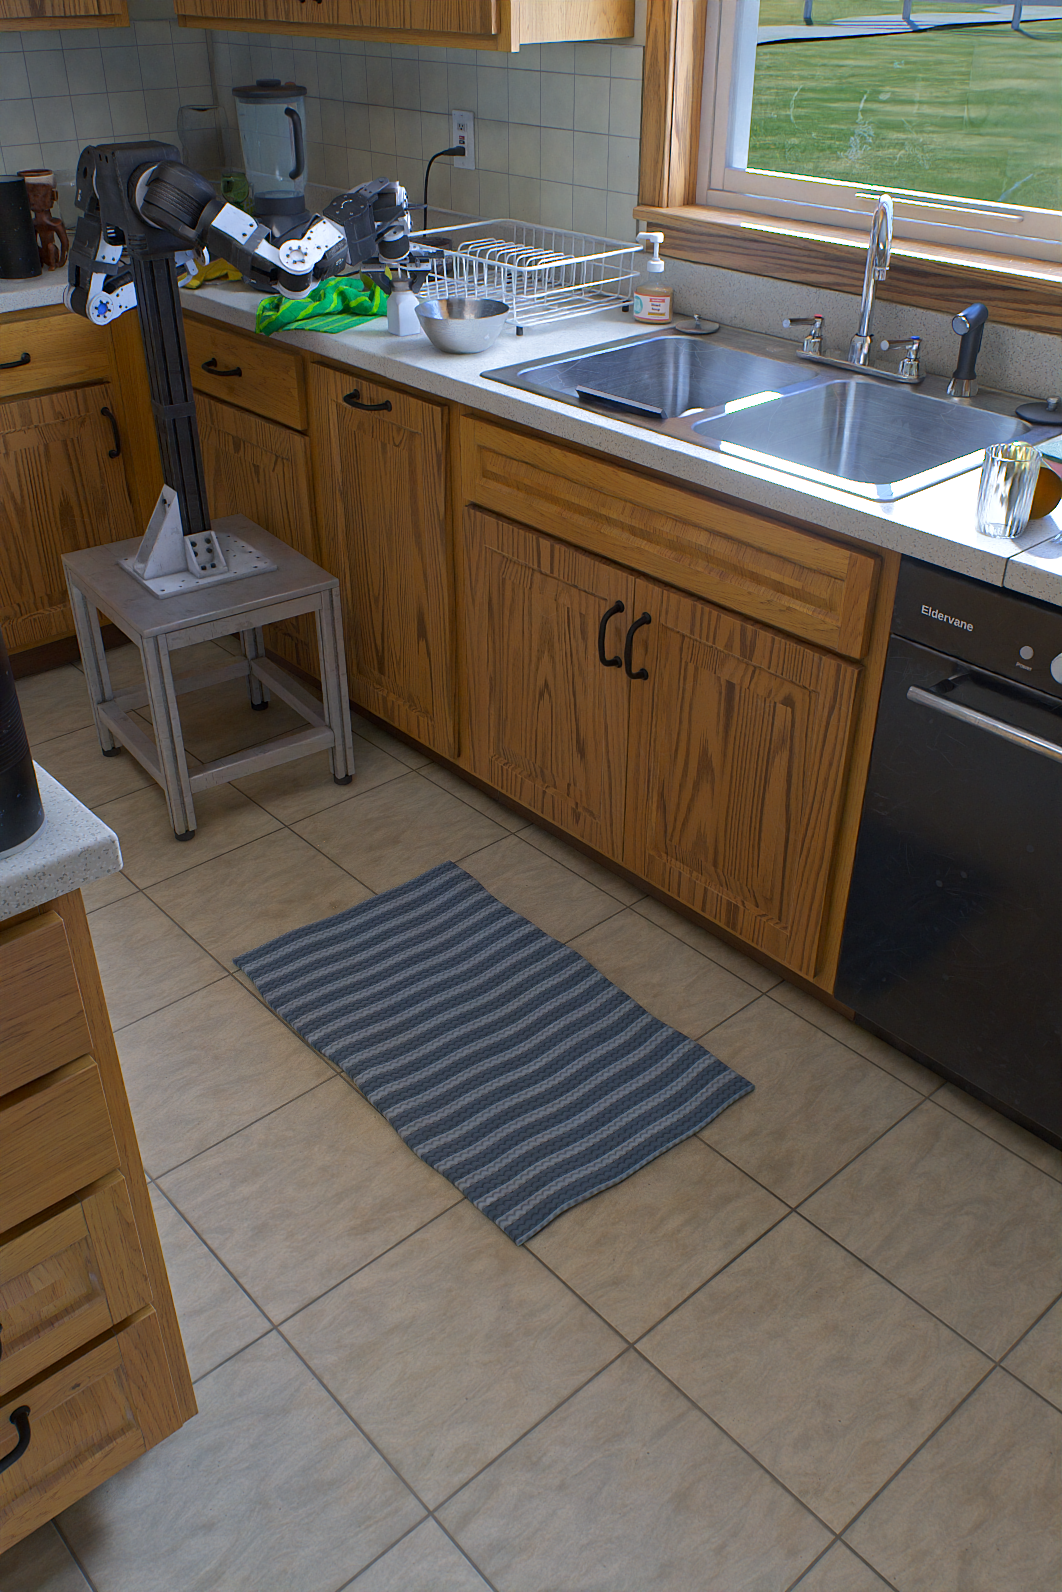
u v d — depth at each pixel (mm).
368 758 2979
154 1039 2218
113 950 2414
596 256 2502
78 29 3279
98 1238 1290
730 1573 1490
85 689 3258
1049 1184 1954
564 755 2427
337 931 2445
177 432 2517
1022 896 1781
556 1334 1746
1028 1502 1557
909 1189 1947
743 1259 1845
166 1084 2130
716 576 1981
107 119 3409
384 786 2880
